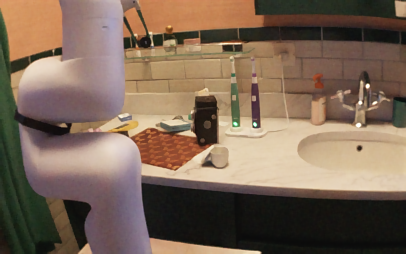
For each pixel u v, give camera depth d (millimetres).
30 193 1056
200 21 1210
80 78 376
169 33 1161
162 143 1058
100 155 388
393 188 664
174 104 1332
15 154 988
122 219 415
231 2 1148
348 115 1119
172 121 1171
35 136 410
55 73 382
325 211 764
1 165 930
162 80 1337
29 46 1201
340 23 1047
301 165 833
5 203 931
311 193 728
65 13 377
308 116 1171
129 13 1290
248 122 1186
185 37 1238
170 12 1235
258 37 1150
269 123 1157
